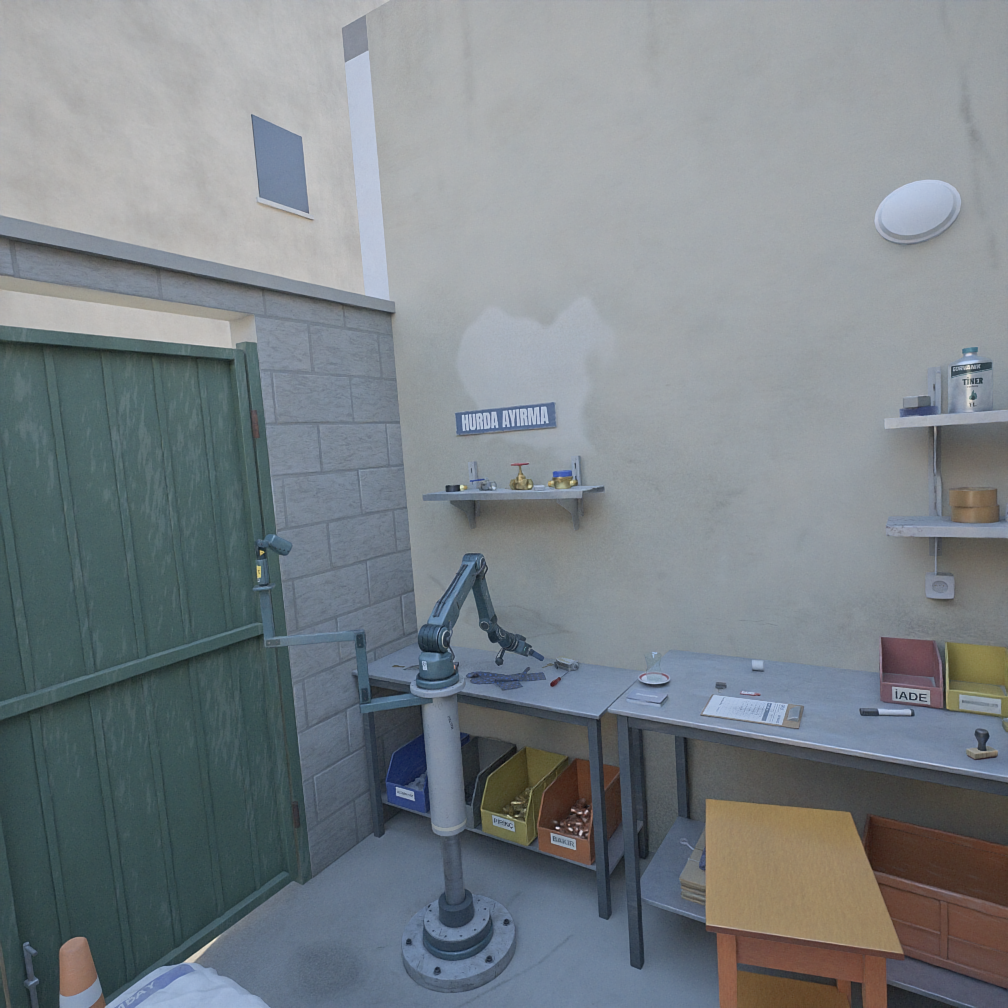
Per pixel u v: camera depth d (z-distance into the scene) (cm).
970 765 150.1
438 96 272.6
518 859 261.6
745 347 219.6
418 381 296.0
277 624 245.8
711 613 236.5
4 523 175.0
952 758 153.7
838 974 127.3
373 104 291.2
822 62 198.3
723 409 225.8
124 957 200.7
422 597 310.0
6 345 176.2
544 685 245.1
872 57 191.5
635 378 241.4
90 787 193.2
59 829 186.1
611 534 253.9
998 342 183.6
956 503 179.2
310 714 258.4
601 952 211.3
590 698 229.7
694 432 232.1
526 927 224.5
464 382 282.6
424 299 288.8
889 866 200.3
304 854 255.6
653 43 224.0
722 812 164.3
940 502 193.0
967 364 173.7
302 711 255.0
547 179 250.8
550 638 274.4
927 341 192.4
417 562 309.1
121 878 199.8
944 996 161.8
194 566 221.4
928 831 193.2
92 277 191.2
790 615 222.0
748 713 184.7
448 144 272.8
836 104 197.6
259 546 195.2
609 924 223.2
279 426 246.9
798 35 200.8
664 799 255.1
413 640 311.3
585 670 258.0
